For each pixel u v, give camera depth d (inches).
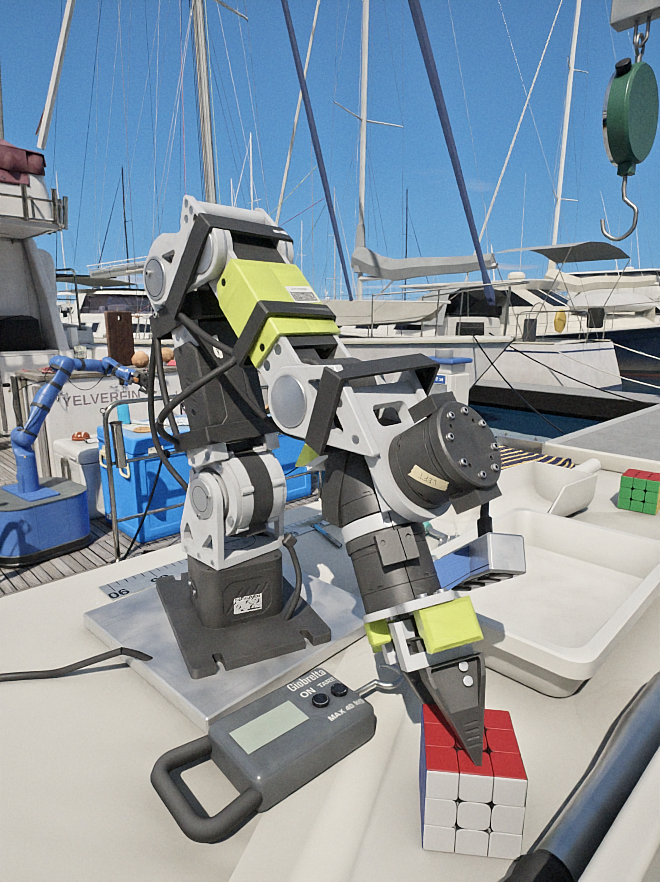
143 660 18.45
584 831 11.88
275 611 20.64
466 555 14.75
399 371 14.46
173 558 27.83
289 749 14.00
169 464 22.13
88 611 21.58
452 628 11.33
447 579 14.50
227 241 16.48
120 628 20.40
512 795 11.96
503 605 23.12
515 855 12.30
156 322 19.94
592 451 44.66
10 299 232.66
